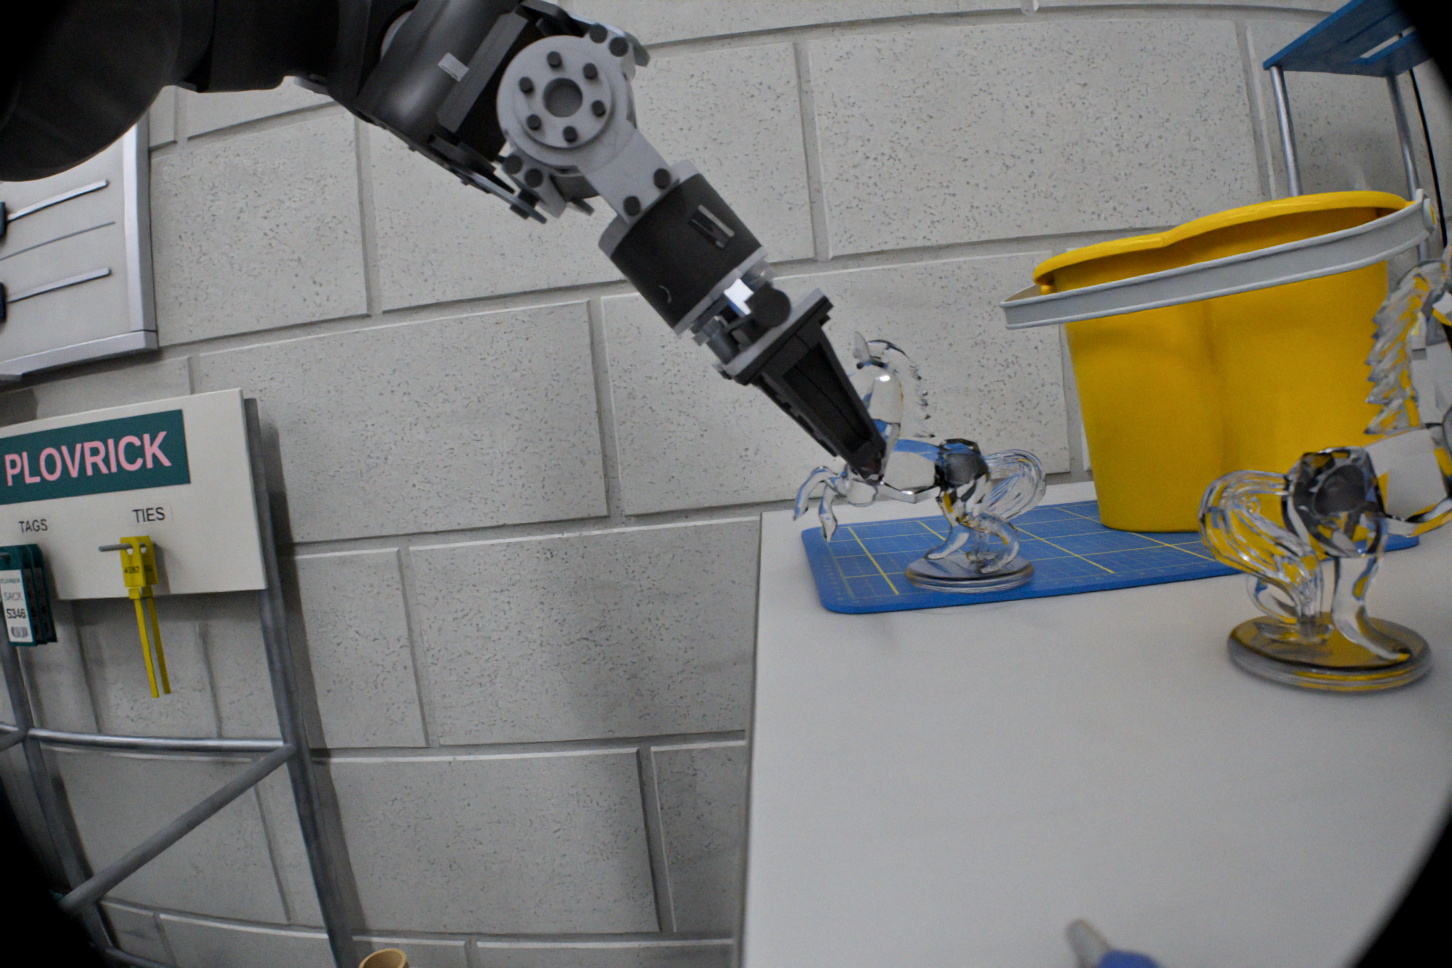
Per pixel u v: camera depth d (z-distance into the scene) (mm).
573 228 670
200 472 654
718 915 703
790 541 492
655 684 692
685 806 697
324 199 682
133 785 736
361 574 702
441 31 307
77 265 687
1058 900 116
